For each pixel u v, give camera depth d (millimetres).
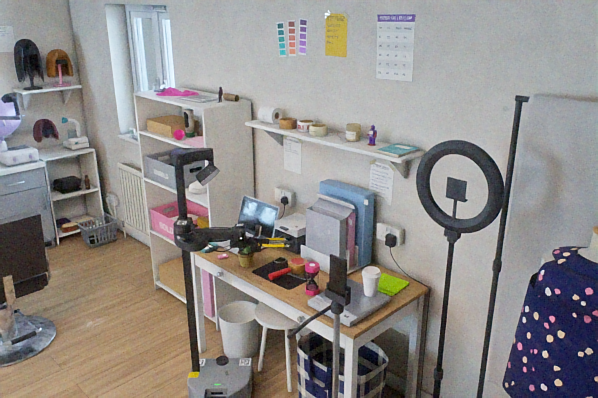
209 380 2958
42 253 3282
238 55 3387
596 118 1887
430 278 2760
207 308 3706
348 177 2986
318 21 2861
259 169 3522
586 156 1933
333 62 2858
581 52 2006
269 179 3475
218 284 3568
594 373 1568
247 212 3338
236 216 3535
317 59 2932
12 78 4683
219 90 3302
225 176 3388
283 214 3362
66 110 5074
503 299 2310
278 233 3148
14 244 3132
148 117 3784
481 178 2420
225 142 3323
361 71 2743
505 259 2257
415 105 2568
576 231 2023
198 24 3597
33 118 4884
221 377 2981
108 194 5185
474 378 2720
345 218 2772
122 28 4563
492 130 2327
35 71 4726
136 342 3552
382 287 2726
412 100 2573
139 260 4650
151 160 3763
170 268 4056
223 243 3199
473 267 2564
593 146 1906
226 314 3473
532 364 1713
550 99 2002
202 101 3332
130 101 4773
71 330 3680
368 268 2596
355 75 2776
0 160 4523
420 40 2464
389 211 2840
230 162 3389
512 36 2169
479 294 2577
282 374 3251
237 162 3429
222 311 3435
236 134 3368
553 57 2079
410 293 2685
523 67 2169
